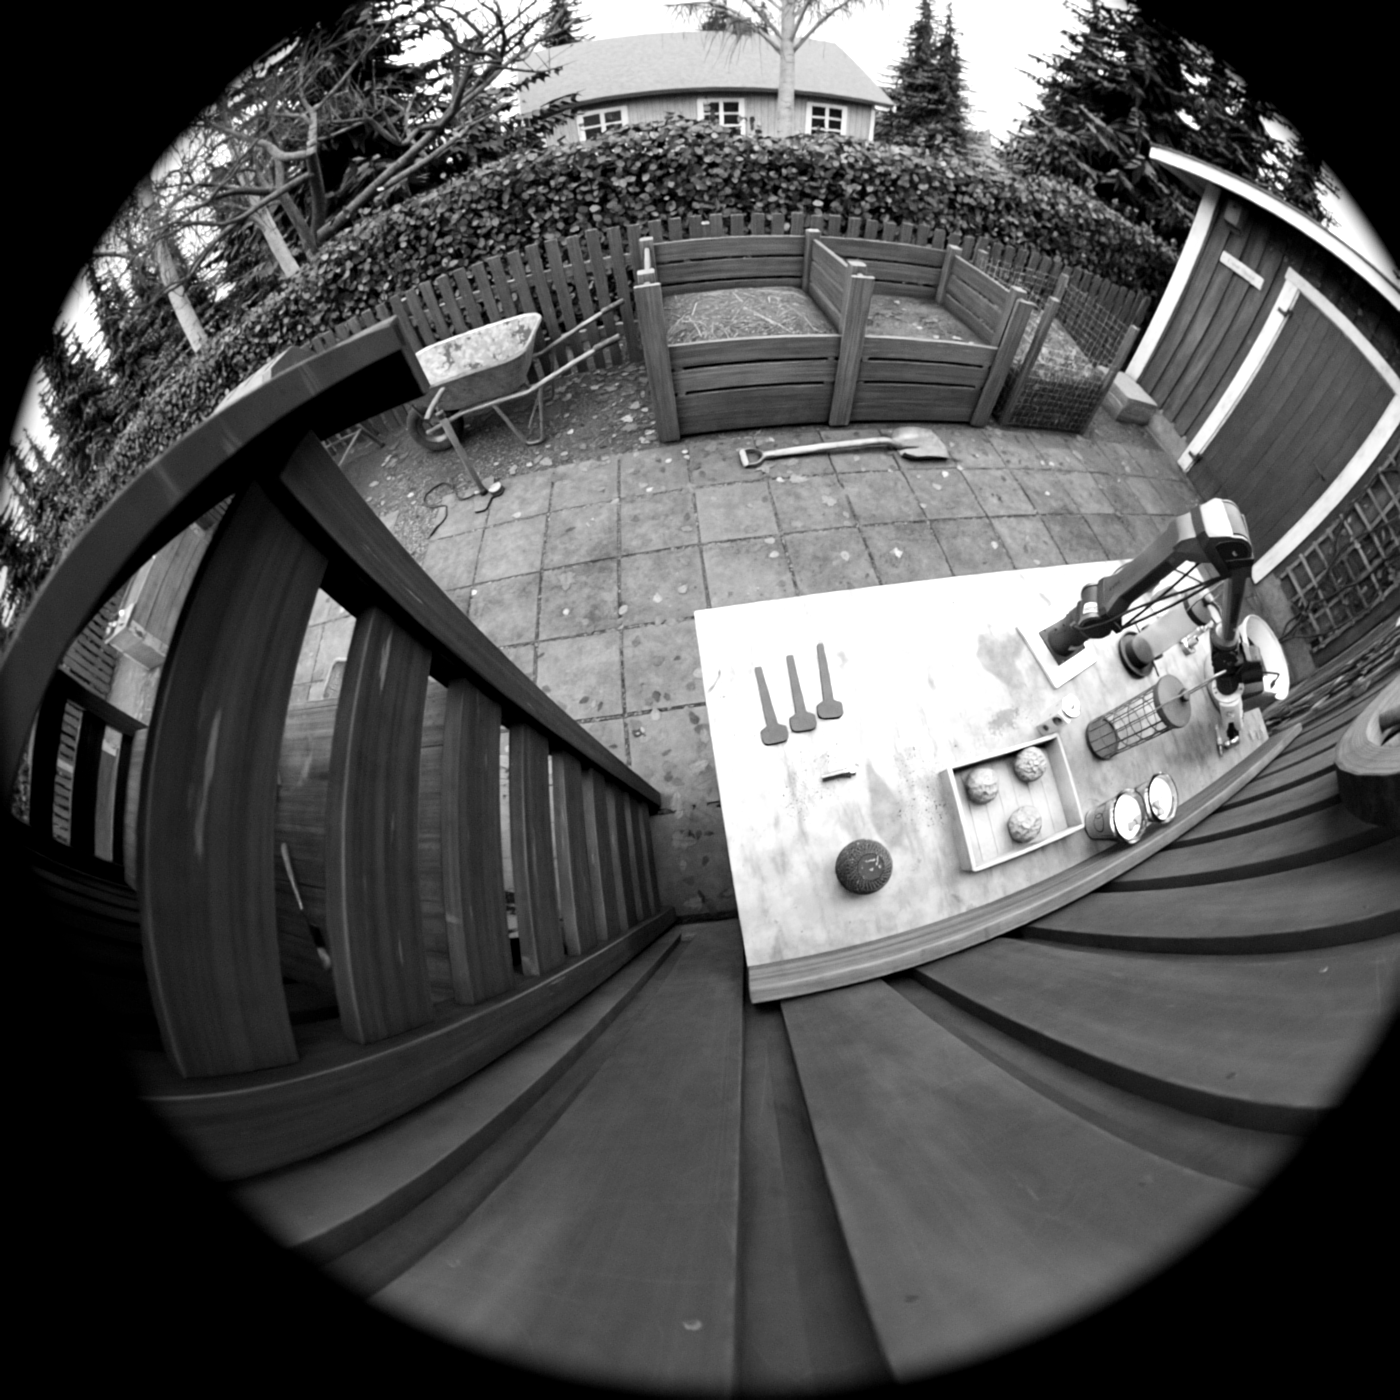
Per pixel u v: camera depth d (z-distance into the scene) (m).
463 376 1.744
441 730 0.435
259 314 1.483
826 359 1.922
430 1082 0.165
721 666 0.743
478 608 1.795
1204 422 1.978
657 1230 0.080
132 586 1.430
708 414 2.130
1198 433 2.064
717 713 0.708
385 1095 0.123
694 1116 0.194
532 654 1.690
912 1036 0.264
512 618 1.768
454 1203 0.073
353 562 0.247
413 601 0.319
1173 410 2.248
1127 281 2.288
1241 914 0.168
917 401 2.180
